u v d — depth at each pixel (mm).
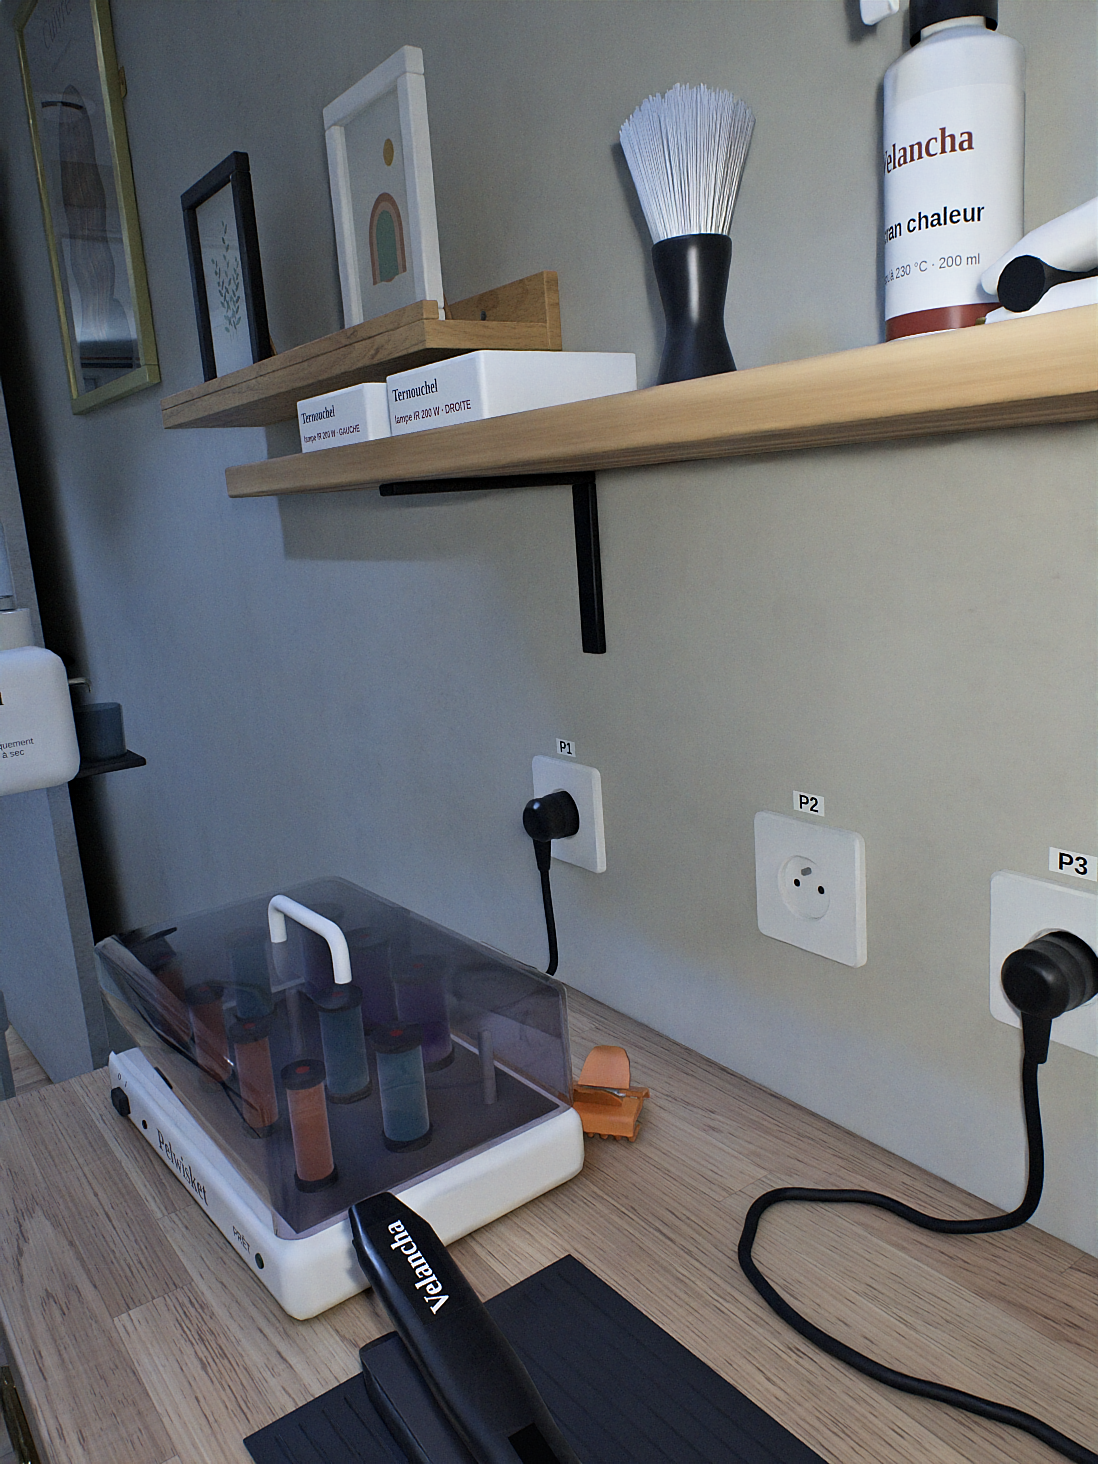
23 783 1011
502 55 777
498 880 984
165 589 1622
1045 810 541
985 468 535
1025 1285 542
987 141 416
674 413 415
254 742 1431
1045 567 519
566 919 906
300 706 1284
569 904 898
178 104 1263
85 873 2460
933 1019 619
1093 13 460
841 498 607
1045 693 530
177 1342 545
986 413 366
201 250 1097
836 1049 684
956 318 429
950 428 473
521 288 786
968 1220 575
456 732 999
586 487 771
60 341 1849
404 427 660
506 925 987
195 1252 612
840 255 580
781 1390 490
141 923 2112
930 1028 622
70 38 1499
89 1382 523
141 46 1323
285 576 1253
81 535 1963
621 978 857
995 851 568
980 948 586
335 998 660
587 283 746
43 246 1831
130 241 1431
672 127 497
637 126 504
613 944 858
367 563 1082
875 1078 662
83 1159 711
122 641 1866
